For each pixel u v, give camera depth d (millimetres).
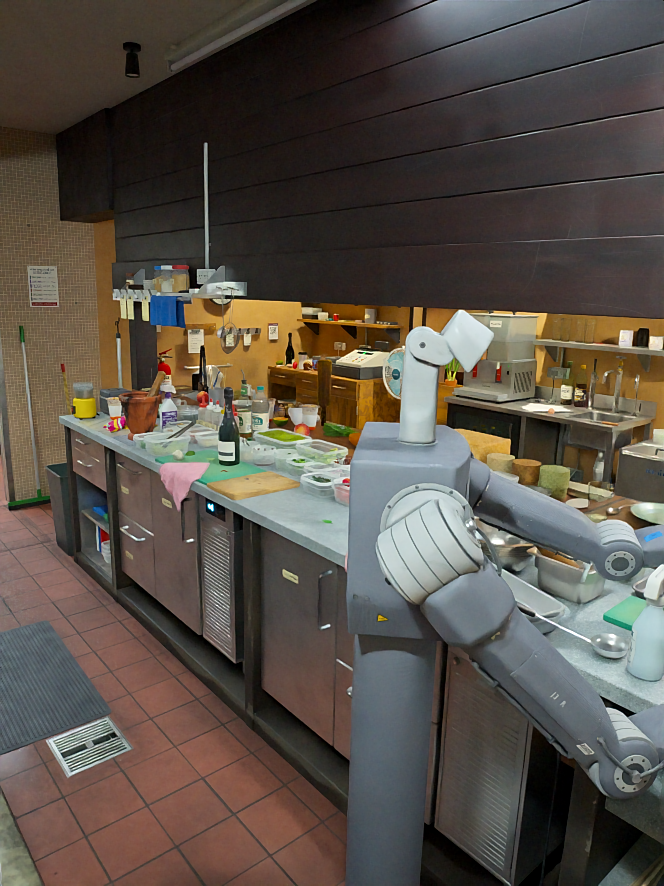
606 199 1643
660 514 1995
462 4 1893
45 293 4712
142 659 2843
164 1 2399
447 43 1953
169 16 2534
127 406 3005
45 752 2246
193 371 5628
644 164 1559
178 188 3339
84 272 4869
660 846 1503
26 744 2277
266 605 2250
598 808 1310
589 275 1675
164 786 2109
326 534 1943
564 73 1683
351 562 974
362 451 992
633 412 3917
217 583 2543
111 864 1807
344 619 1918
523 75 1774
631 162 1583
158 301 3074
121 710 2491
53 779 2121
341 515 2112
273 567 2183
